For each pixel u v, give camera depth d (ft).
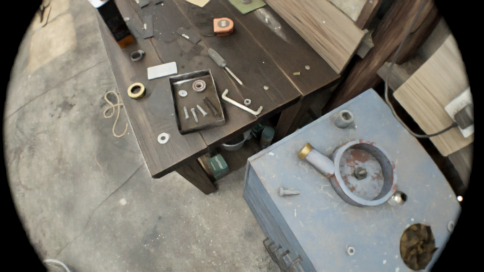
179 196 4.531
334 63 2.249
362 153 1.693
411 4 1.323
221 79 2.260
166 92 2.193
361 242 1.454
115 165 4.810
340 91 2.586
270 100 2.148
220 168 3.659
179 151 1.925
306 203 1.579
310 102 2.823
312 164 1.599
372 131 1.823
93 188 4.579
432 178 1.635
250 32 2.557
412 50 1.581
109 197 4.504
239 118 2.065
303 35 2.475
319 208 1.563
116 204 4.444
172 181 4.664
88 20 7.047
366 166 1.650
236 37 2.518
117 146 5.006
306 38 2.454
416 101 1.593
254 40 2.497
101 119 5.316
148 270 3.916
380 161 1.635
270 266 3.966
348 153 1.694
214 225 4.291
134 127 2.027
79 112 5.412
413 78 1.528
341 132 1.820
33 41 6.824
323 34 2.179
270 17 2.676
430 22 1.317
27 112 5.446
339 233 1.485
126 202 4.466
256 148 4.225
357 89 2.304
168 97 2.167
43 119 5.336
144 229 4.243
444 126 1.438
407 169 1.675
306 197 1.598
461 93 1.175
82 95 5.642
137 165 4.813
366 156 1.682
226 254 4.063
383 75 1.844
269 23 2.627
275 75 2.279
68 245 4.040
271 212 1.947
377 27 1.781
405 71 1.725
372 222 1.510
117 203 4.453
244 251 4.086
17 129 5.213
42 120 5.323
